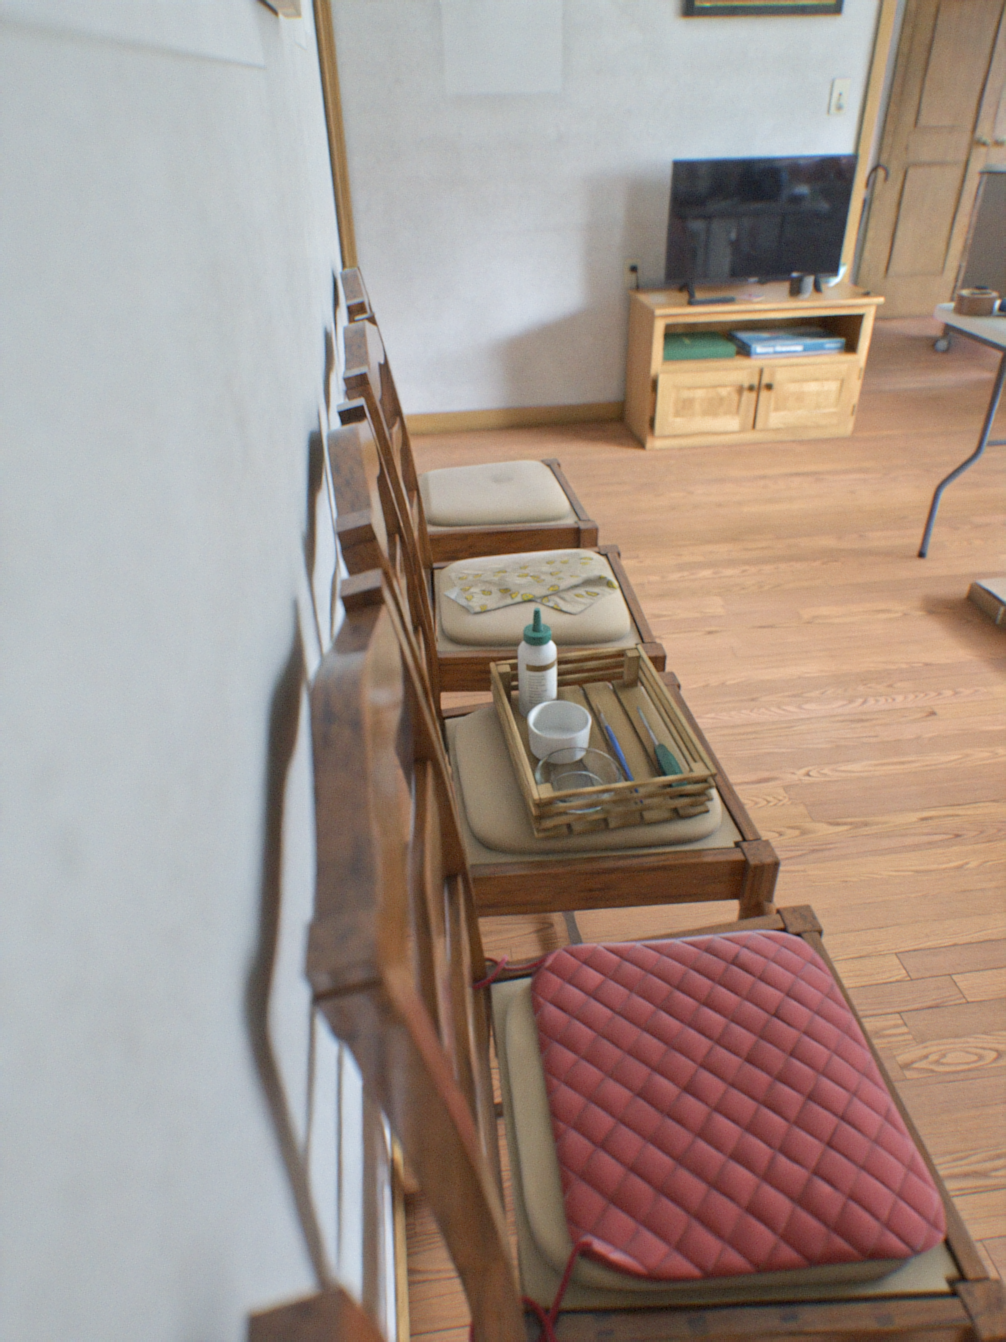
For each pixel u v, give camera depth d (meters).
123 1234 0.244
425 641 1.341
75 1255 0.213
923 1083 1.374
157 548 0.341
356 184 3.420
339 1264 0.644
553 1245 0.756
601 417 4.038
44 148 0.261
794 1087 0.850
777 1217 0.755
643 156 3.502
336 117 3.195
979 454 2.680
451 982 0.773
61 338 0.260
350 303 1.706
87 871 0.243
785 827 1.847
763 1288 0.746
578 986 0.951
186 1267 0.296
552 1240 0.758
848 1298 0.742
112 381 0.305
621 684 1.423
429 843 0.708
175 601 0.360
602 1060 0.877
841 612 2.580
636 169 3.523
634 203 3.588
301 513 0.850
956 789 1.935
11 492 0.217
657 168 3.531
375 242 3.537
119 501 0.300
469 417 3.956
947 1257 0.762
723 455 3.669
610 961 0.977
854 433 3.861
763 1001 0.930
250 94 0.756
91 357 0.285
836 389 3.694
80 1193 0.219
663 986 0.947
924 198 5.272
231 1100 0.376
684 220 3.441
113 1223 0.238
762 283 3.794
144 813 0.296
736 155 3.545
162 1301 0.270
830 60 3.411
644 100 3.399
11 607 0.211
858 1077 0.866
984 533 3.001
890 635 2.469
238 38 0.711
